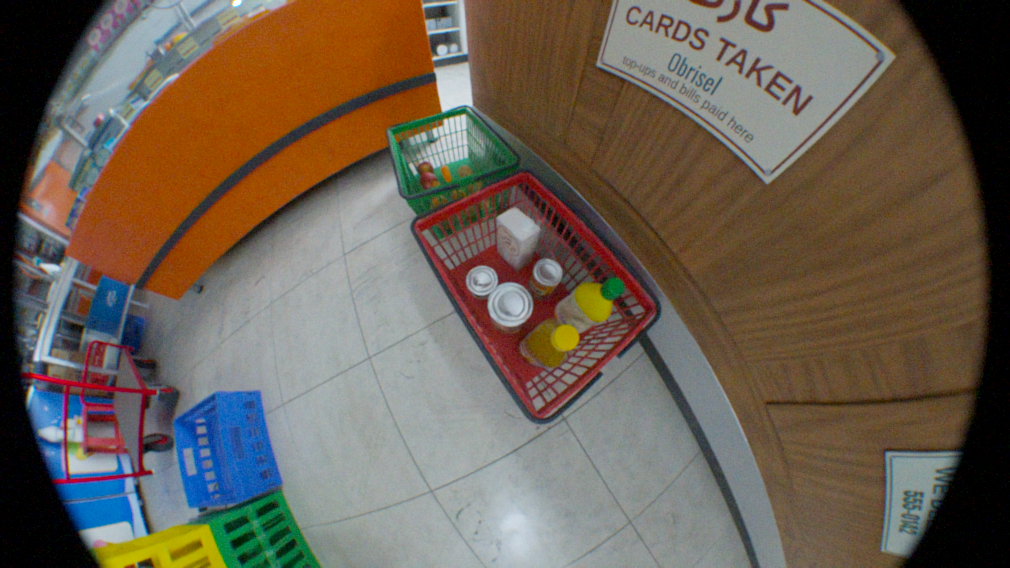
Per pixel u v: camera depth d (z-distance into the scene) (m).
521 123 0.462
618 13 0.131
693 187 0.204
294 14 0.175
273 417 0.396
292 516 0.275
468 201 0.426
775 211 0.121
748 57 0.067
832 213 0.066
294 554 0.192
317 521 0.288
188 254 0.379
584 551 0.296
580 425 0.438
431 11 1.171
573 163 0.395
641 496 0.349
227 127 0.268
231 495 0.221
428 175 0.671
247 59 0.184
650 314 0.325
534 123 0.415
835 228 0.066
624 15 0.128
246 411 0.338
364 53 0.375
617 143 0.273
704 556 0.223
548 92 0.323
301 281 0.577
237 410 0.311
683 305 0.307
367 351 0.502
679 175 0.213
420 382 0.476
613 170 0.312
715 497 0.310
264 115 0.330
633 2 0.108
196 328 0.471
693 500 0.320
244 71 0.200
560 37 0.219
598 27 0.168
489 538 0.321
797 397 0.128
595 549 0.296
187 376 0.377
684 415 0.421
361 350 0.500
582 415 0.448
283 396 0.426
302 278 0.582
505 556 0.298
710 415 0.301
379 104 0.544
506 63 0.354
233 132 0.292
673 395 0.445
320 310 0.539
